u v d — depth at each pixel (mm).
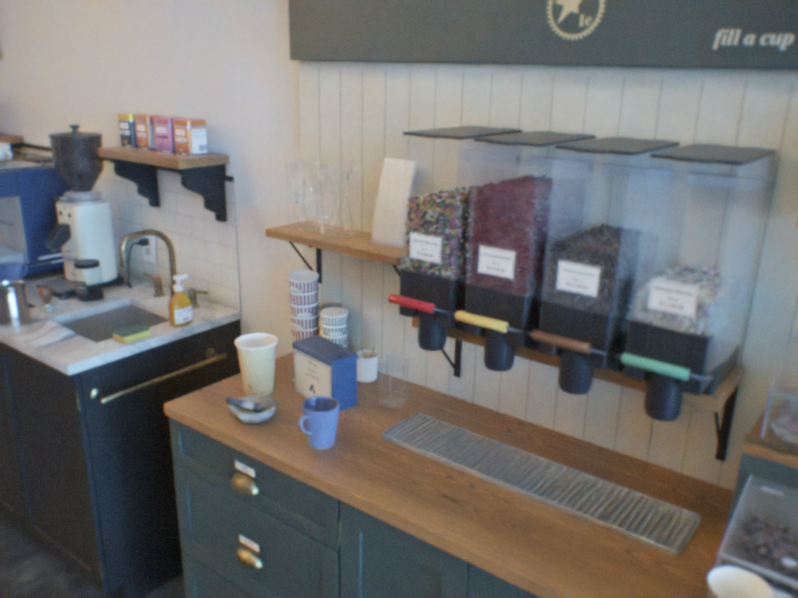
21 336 2230
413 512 1472
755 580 1137
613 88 1520
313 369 1900
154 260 2749
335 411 1679
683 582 1288
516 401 1867
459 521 1446
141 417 2290
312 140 2082
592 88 1547
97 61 2689
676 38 1388
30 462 2443
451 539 1391
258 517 1789
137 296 2647
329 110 2015
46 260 2816
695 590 1269
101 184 2861
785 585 1155
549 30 1537
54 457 2312
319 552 1671
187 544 2038
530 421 1856
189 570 2068
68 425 2192
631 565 1329
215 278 2556
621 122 1527
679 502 1526
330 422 1677
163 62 2455
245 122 2279
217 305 2569
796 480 1285
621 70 1501
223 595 2001
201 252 2569
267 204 2309
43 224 2774
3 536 2751
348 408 1910
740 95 1377
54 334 2220
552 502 1491
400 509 1481
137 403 2266
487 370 1900
